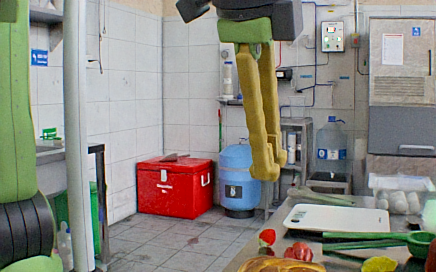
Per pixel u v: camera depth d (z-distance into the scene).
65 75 0.851
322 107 3.546
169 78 4.075
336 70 3.472
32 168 0.689
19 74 0.656
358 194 3.508
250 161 3.472
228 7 0.336
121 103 3.452
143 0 3.702
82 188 0.879
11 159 0.641
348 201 0.979
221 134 3.877
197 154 4.038
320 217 0.856
